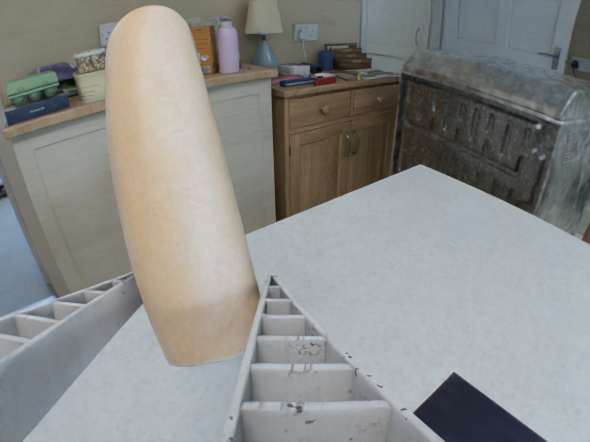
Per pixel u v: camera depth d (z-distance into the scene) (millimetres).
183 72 132
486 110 1077
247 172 1355
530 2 1797
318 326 93
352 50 1850
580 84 974
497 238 456
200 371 292
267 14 1355
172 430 242
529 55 1949
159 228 117
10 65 974
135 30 129
